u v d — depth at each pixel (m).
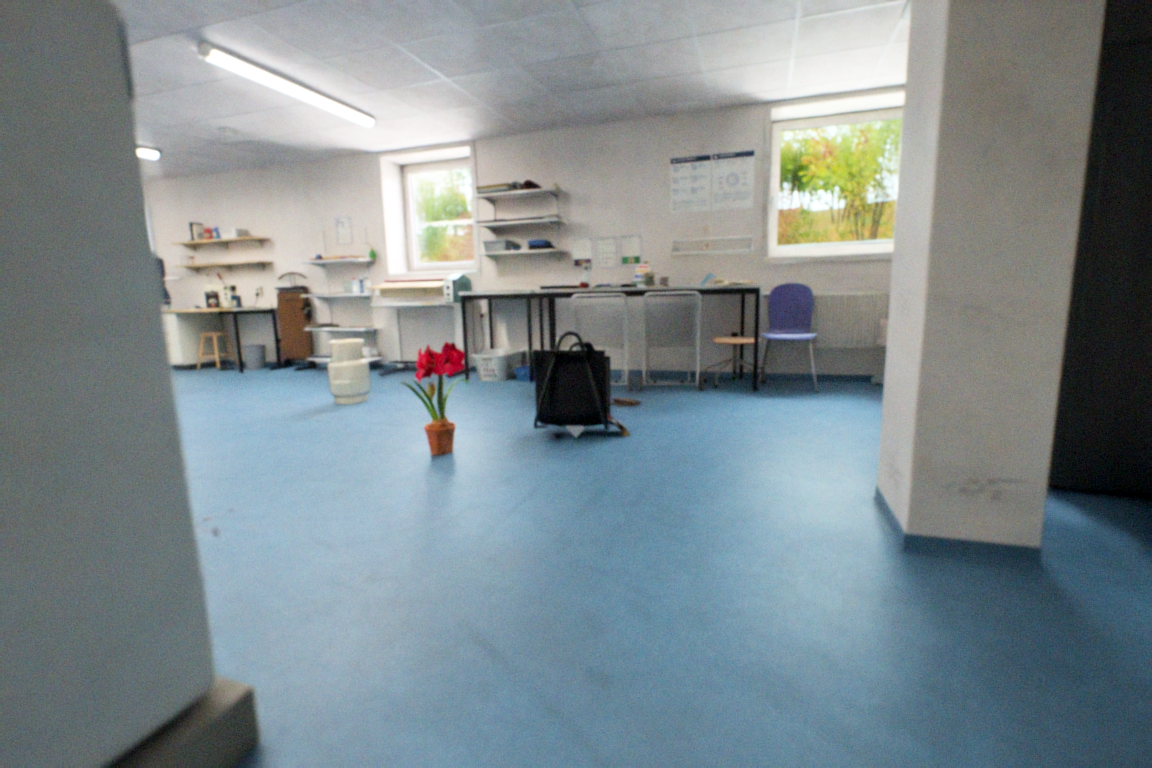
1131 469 2.054
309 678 1.188
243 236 6.469
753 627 1.330
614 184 5.176
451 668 1.209
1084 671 1.153
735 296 4.984
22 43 0.691
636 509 2.072
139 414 0.835
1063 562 1.605
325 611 1.442
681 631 1.321
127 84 0.805
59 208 0.732
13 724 0.703
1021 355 1.512
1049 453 1.527
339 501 2.227
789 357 4.917
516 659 1.234
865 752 0.965
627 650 1.256
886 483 1.946
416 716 1.073
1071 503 2.033
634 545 1.777
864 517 1.952
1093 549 1.679
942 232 1.526
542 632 1.330
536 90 4.259
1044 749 0.963
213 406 4.333
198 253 7.027
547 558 1.703
